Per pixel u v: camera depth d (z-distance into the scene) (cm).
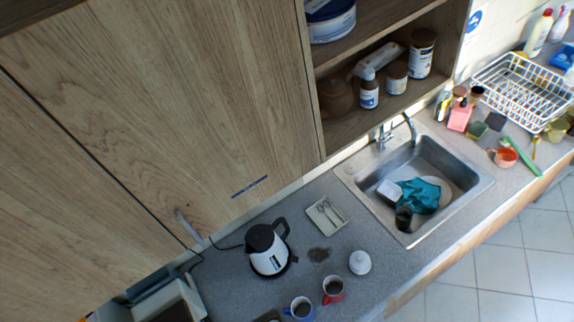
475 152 163.3
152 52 55.6
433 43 106.8
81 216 68.0
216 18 57.9
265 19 63.1
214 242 156.6
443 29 107.1
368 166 168.1
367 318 144.9
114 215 72.5
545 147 158.8
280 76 73.7
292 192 166.4
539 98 176.4
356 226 150.6
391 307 177.4
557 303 198.8
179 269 151.8
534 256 216.1
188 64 60.4
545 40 201.2
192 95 64.7
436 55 115.5
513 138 164.6
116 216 73.0
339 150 105.2
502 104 168.5
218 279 146.2
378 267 138.5
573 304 197.2
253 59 67.2
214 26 58.6
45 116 52.7
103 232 73.7
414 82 116.8
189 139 70.8
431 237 142.3
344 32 84.1
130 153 65.2
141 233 80.3
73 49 49.1
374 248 143.4
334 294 134.3
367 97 107.7
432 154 177.4
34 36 45.7
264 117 78.8
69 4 46.7
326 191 163.7
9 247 63.4
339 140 106.9
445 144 168.5
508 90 182.9
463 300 207.8
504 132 167.4
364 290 134.0
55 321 83.0
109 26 49.8
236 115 73.8
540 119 168.6
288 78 75.3
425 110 183.9
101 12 48.2
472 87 174.2
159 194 75.8
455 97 183.0
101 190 66.8
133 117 60.9
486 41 178.5
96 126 58.2
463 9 97.2
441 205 166.4
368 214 153.1
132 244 81.0
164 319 114.4
